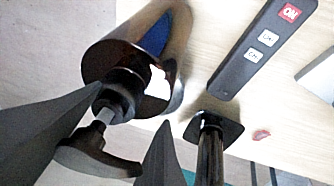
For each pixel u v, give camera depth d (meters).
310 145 0.347
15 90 1.610
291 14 0.199
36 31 1.180
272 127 0.337
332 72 0.237
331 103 0.265
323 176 0.396
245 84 0.270
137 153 1.872
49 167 2.065
